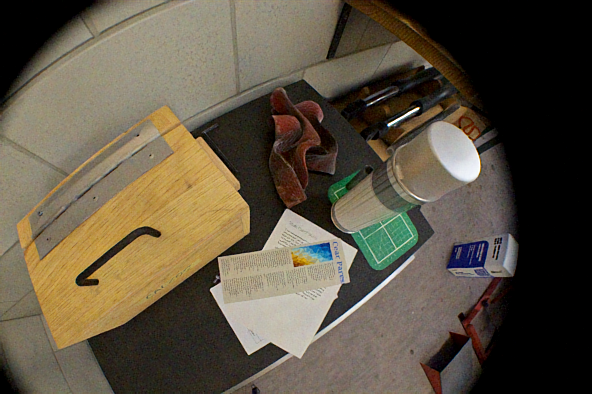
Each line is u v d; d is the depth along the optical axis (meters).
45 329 0.670
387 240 0.299
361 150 0.337
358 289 0.288
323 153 0.315
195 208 0.187
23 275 0.422
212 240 0.203
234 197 0.188
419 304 1.177
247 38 0.264
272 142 0.346
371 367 1.112
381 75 0.568
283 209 0.319
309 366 1.139
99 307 0.171
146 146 0.211
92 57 0.177
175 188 0.193
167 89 0.280
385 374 1.094
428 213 1.310
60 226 0.188
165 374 0.272
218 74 0.304
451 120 0.558
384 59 0.484
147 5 0.160
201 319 0.288
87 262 0.181
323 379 1.116
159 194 0.192
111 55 0.188
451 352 1.083
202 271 0.303
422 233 0.301
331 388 1.099
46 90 0.173
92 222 0.189
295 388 1.113
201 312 0.290
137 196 0.193
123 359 0.278
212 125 0.359
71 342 0.175
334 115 0.356
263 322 0.283
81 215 0.190
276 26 0.263
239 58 0.293
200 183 0.193
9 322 0.537
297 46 0.321
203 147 0.245
